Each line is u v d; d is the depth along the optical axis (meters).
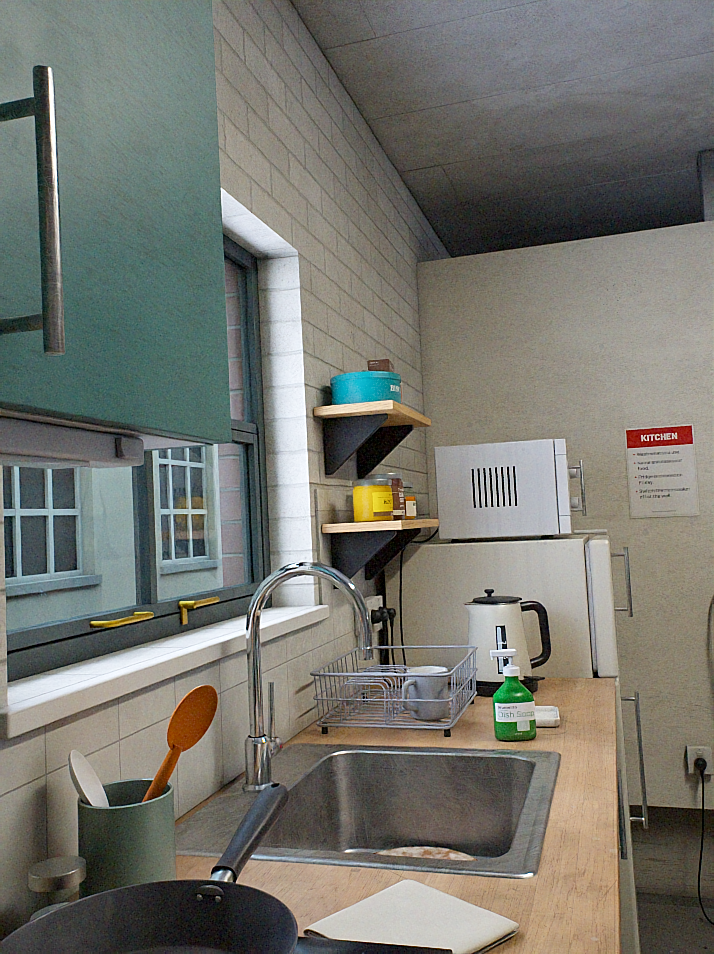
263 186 1.761
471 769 1.510
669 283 2.940
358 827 1.556
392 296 2.800
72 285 0.586
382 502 1.949
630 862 2.148
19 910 0.928
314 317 2.021
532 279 3.074
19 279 0.533
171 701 1.258
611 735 1.608
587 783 1.332
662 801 2.884
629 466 2.951
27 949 0.693
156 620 1.439
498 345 3.100
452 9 2.062
